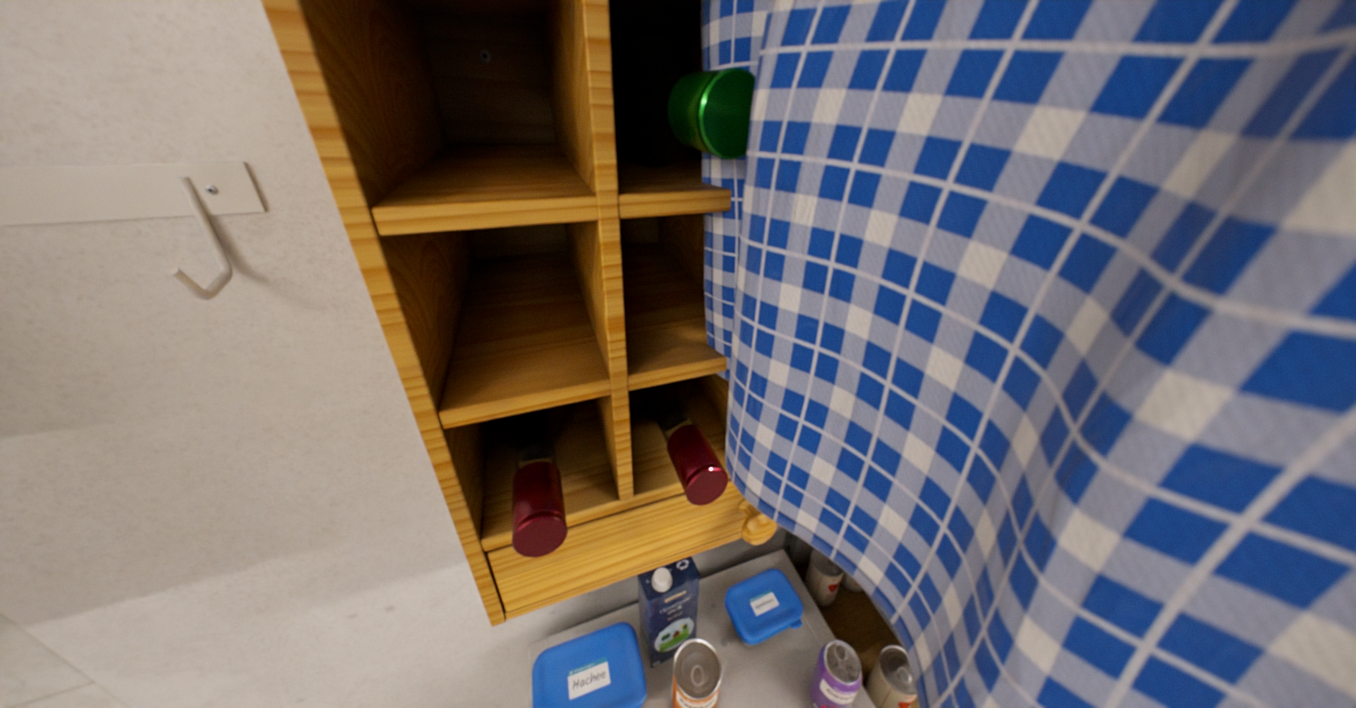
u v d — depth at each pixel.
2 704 0.492
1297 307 0.052
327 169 0.169
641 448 0.367
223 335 0.405
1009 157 0.097
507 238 0.450
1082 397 0.081
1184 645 0.073
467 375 0.265
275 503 0.499
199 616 0.531
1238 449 0.061
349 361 0.456
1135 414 0.069
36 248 0.334
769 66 0.140
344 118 0.168
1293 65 0.057
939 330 0.119
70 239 0.339
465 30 0.361
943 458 0.125
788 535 0.923
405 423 0.511
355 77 0.187
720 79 0.168
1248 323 0.056
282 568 0.541
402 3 0.296
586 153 0.223
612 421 0.287
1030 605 0.091
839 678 0.603
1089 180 0.086
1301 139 0.051
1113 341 0.076
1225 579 0.067
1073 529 0.080
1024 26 0.089
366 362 0.463
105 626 0.493
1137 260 0.076
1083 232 0.088
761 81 0.144
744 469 0.202
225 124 0.340
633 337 0.312
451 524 0.606
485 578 0.305
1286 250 0.052
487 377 0.264
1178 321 0.063
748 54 0.201
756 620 0.720
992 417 0.110
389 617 0.645
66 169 0.318
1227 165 0.062
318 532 0.536
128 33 0.302
